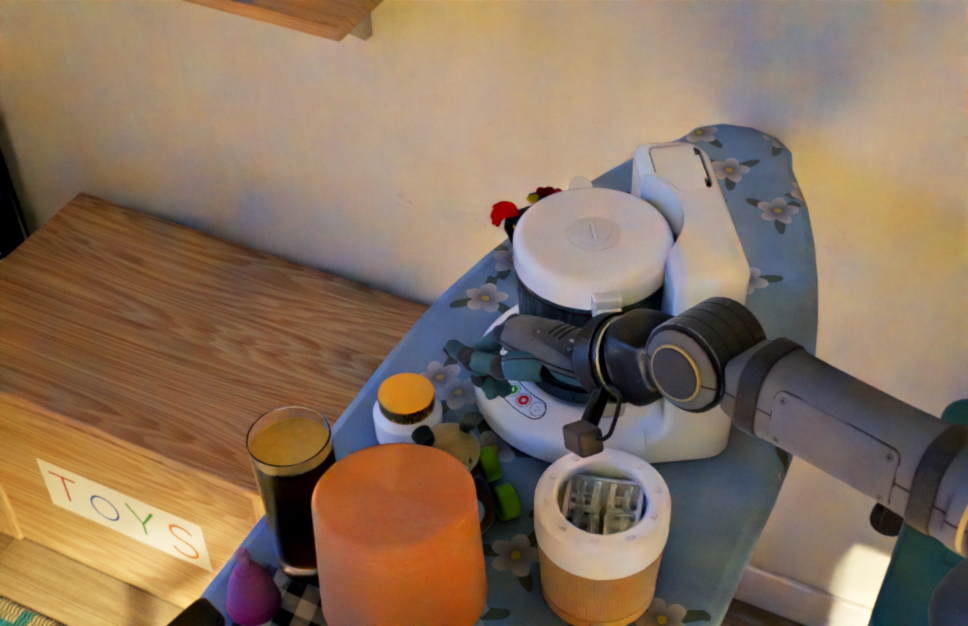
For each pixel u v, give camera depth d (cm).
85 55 205.6
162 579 212.1
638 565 102.2
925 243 158.2
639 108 164.5
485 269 139.6
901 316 166.6
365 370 193.7
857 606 204.6
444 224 193.4
